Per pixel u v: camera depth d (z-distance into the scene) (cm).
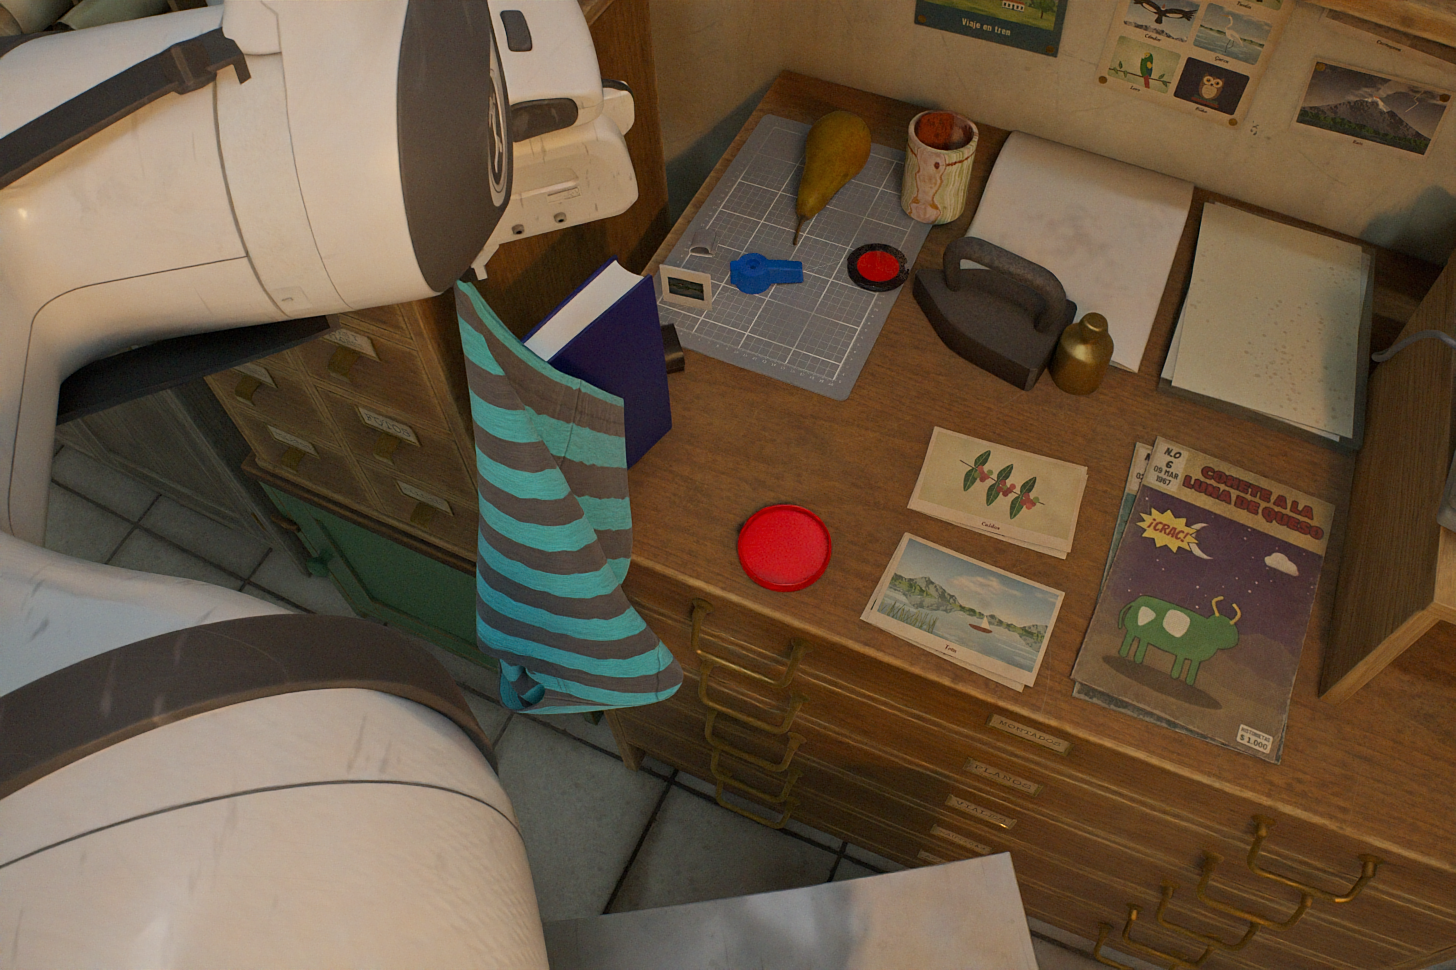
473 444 107.5
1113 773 92.8
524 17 41.9
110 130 26.2
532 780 165.6
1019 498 96.5
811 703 109.5
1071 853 114.0
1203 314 106.1
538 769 166.6
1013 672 87.1
